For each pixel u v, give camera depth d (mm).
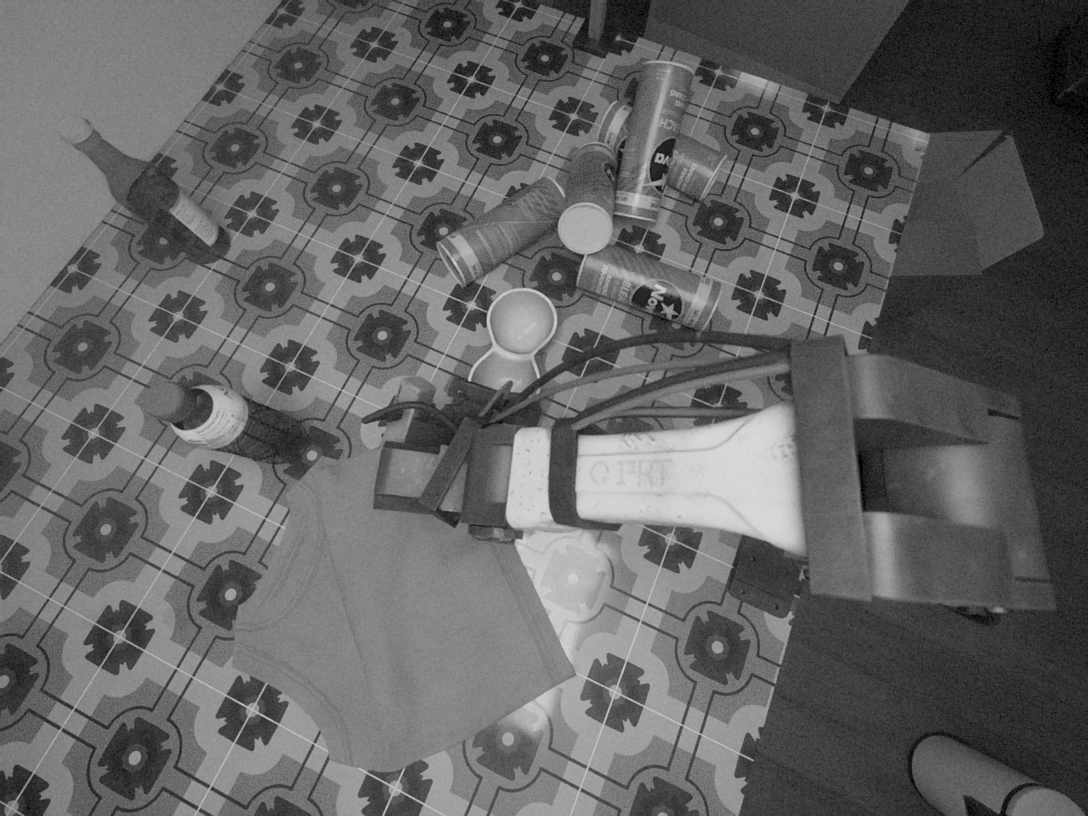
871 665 1266
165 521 576
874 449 231
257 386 622
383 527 563
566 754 512
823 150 728
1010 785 989
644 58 777
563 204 583
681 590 557
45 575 559
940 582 165
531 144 729
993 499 195
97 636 541
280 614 546
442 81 762
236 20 751
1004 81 1810
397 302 656
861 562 164
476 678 529
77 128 478
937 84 1804
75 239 668
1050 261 1599
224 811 497
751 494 200
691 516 219
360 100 751
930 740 1199
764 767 1202
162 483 588
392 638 530
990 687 1253
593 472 259
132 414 612
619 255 603
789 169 719
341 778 505
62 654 536
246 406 469
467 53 778
